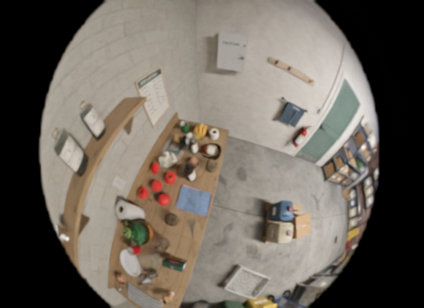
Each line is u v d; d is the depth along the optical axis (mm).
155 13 286
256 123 1772
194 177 774
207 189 767
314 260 598
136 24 239
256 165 1864
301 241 983
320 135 1293
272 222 1203
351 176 911
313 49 455
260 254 1031
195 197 725
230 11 571
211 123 2125
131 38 282
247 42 772
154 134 854
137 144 669
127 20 164
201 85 1540
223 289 737
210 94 1628
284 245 1035
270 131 1781
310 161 1870
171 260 419
